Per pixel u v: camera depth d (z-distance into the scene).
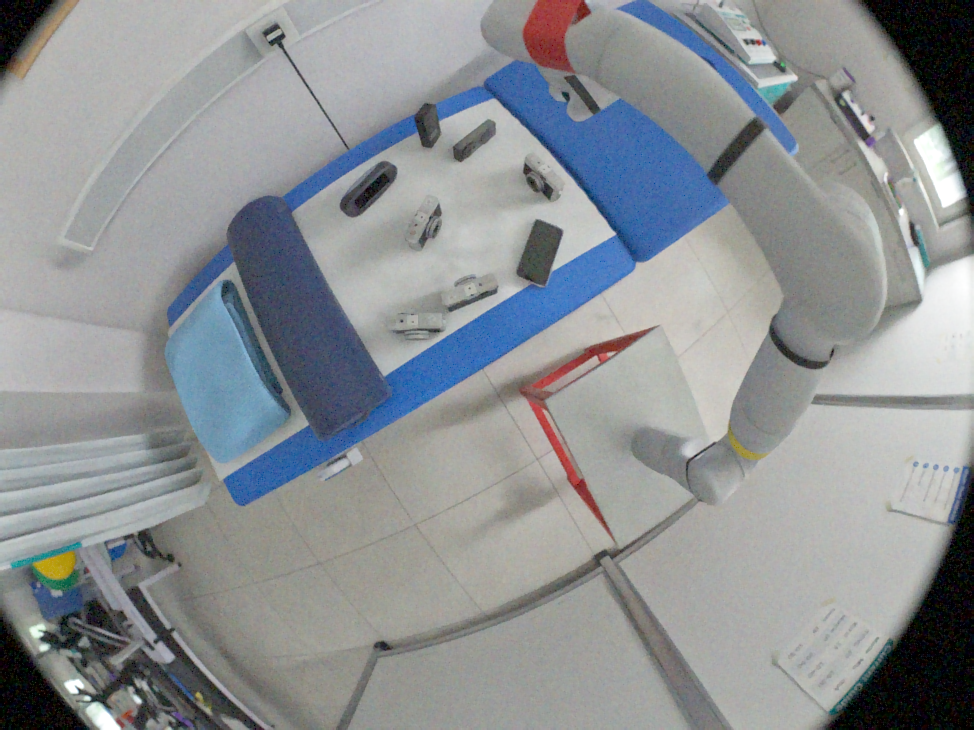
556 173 0.617
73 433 0.544
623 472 0.671
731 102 0.106
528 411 1.280
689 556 0.801
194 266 0.829
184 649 0.861
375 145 0.734
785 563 0.441
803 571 0.361
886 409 0.394
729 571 0.601
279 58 0.438
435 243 0.691
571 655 0.696
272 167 0.728
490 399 1.297
